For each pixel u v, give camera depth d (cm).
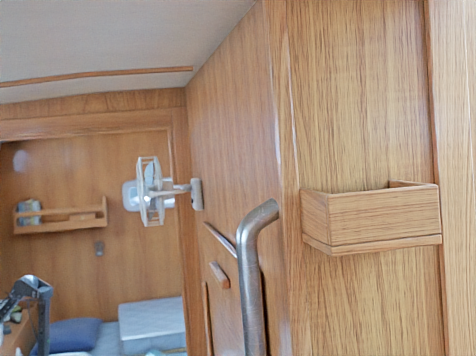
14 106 172.3
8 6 68.4
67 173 428.1
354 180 70.0
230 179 109.9
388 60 70.1
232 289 108.0
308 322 69.4
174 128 179.7
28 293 244.4
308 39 68.3
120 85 163.4
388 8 69.8
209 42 105.3
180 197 180.9
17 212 417.9
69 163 428.0
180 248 182.0
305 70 68.4
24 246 425.0
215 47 111.4
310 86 68.6
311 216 64.5
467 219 71.5
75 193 429.6
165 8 76.7
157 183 155.8
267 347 89.6
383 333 71.4
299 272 68.9
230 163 108.3
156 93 179.2
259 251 89.1
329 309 70.1
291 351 69.6
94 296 434.9
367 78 69.7
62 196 428.1
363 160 70.1
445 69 70.3
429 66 70.5
